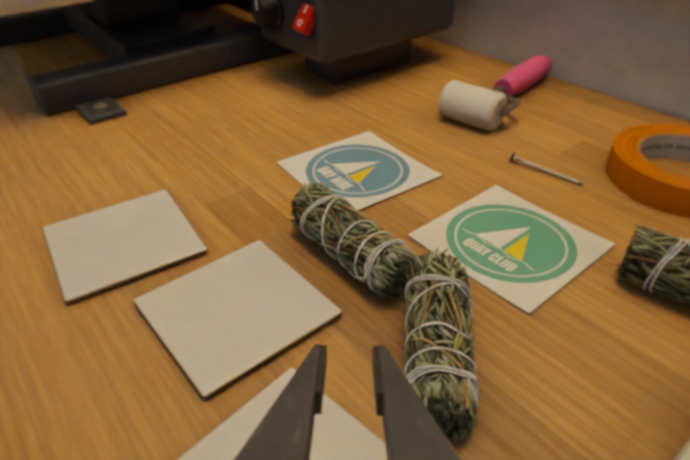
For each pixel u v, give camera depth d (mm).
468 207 419
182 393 285
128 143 517
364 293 344
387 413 140
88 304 340
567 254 371
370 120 552
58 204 433
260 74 662
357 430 259
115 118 564
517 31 662
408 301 306
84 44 768
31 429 268
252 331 311
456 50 725
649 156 478
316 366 167
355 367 297
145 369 298
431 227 398
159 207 417
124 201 435
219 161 486
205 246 386
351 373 294
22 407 279
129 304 339
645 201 419
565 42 619
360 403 278
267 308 326
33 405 280
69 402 281
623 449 256
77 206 430
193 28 670
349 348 308
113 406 279
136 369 298
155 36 646
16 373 297
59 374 296
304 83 636
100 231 392
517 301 335
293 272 353
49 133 537
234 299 333
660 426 265
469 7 704
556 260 367
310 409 141
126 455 256
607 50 584
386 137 521
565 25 611
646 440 259
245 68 680
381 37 595
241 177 463
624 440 259
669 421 267
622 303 334
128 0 675
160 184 456
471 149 499
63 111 575
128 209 415
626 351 304
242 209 424
